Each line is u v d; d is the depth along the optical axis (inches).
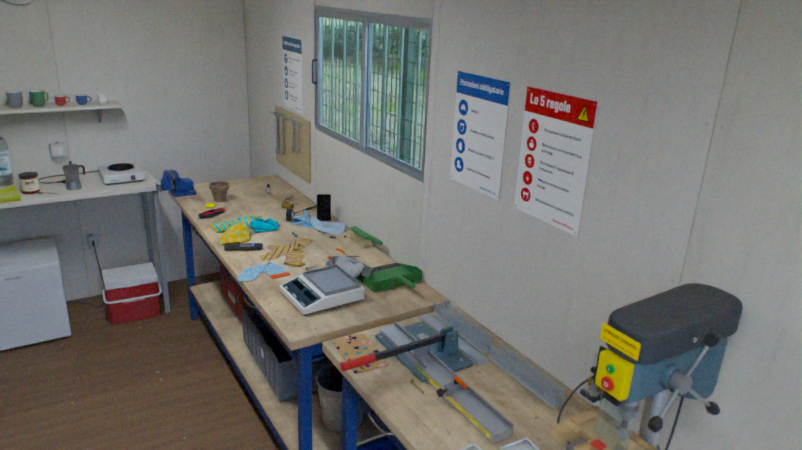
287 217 130.97
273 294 100.52
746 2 54.24
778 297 55.68
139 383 134.23
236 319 142.51
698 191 60.83
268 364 117.97
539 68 76.67
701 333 52.91
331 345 87.09
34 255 145.50
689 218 62.10
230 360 131.77
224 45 166.97
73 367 138.59
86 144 156.84
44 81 147.71
